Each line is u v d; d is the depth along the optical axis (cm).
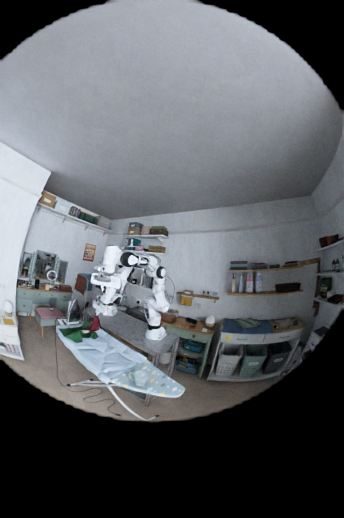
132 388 29.4
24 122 76.5
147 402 36.7
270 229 147.1
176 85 58.7
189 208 223.1
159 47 37.8
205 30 23.3
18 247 111.1
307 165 80.2
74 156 126.6
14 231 109.9
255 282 133.7
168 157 119.1
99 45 34.5
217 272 168.9
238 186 143.4
